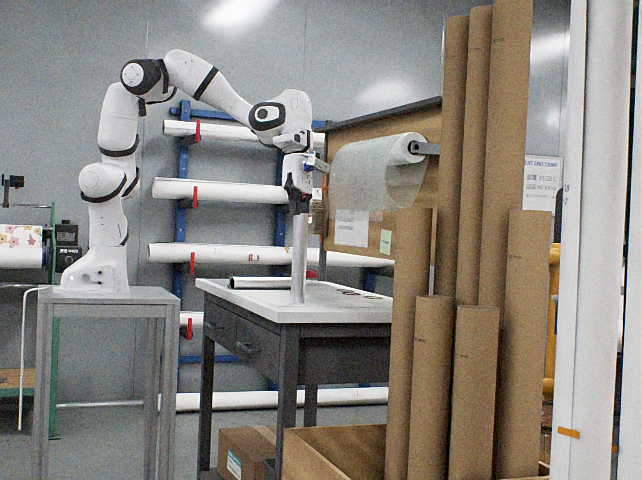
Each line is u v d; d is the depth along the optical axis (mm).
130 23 4644
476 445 1658
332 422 4532
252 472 2558
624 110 1397
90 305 2248
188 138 4477
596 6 1393
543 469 1764
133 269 4702
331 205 2549
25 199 4480
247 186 4736
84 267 2372
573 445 1415
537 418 1703
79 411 4519
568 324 1422
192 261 4373
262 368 2232
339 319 2084
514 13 1783
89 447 3843
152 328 2652
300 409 4807
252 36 4900
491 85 1818
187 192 4598
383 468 2064
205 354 2922
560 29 5682
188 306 4824
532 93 5620
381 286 5267
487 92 1891
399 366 1975
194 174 4807
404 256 1969
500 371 1801
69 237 4325
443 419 1875
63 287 2366
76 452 3754
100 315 2258
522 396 1693
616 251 1405
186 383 4837
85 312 2245
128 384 4717
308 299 2351
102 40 4593
